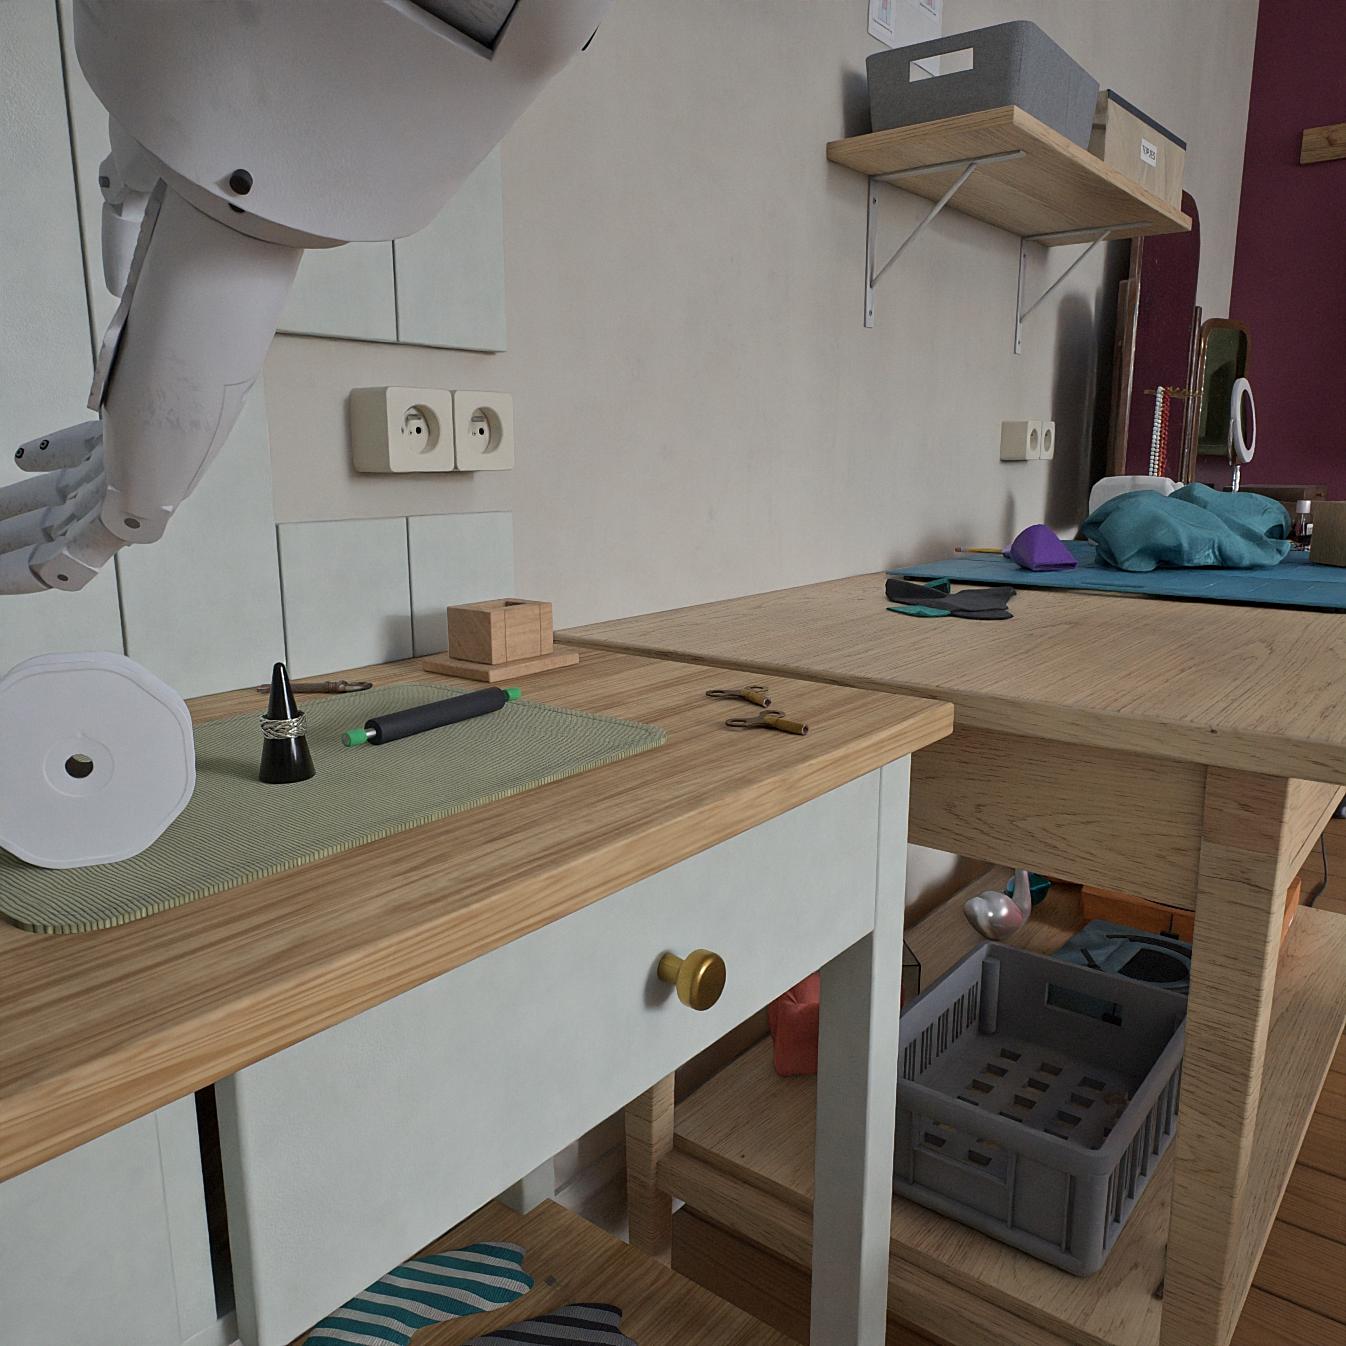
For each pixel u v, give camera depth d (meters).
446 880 0.450
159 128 0.214
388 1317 0.931
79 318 0.690
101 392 0.264
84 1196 0.341
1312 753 0.670
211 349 0.254
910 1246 1.027
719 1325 0.934
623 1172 1.270
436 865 0.466
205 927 0.406
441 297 0.908
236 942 0.393
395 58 0.205
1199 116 2.593
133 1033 0.332
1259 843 0.739
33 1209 0.329
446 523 0.942
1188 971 1.419
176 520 0.755
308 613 0.846
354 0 0.197
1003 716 0.790
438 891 0.438
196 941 0.394
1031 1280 0.984
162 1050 0.330
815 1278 0.848
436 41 0.202
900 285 1.553
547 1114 0.512
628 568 1.163
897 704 0.759
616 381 1.112
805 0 1.287
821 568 1.478
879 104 1.349
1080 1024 1.307
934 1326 0.985
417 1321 0.930
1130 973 1.414
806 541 1.439
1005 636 1.036
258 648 0.817
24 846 0.446
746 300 1.269
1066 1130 1.181
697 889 0.586
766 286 1.297
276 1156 0.396
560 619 1.091
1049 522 2.142
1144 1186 1.083
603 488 1.117
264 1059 0.387
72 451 0.354
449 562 0.950
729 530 1.300
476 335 0.942
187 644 0.773
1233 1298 0.962
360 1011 0.388
